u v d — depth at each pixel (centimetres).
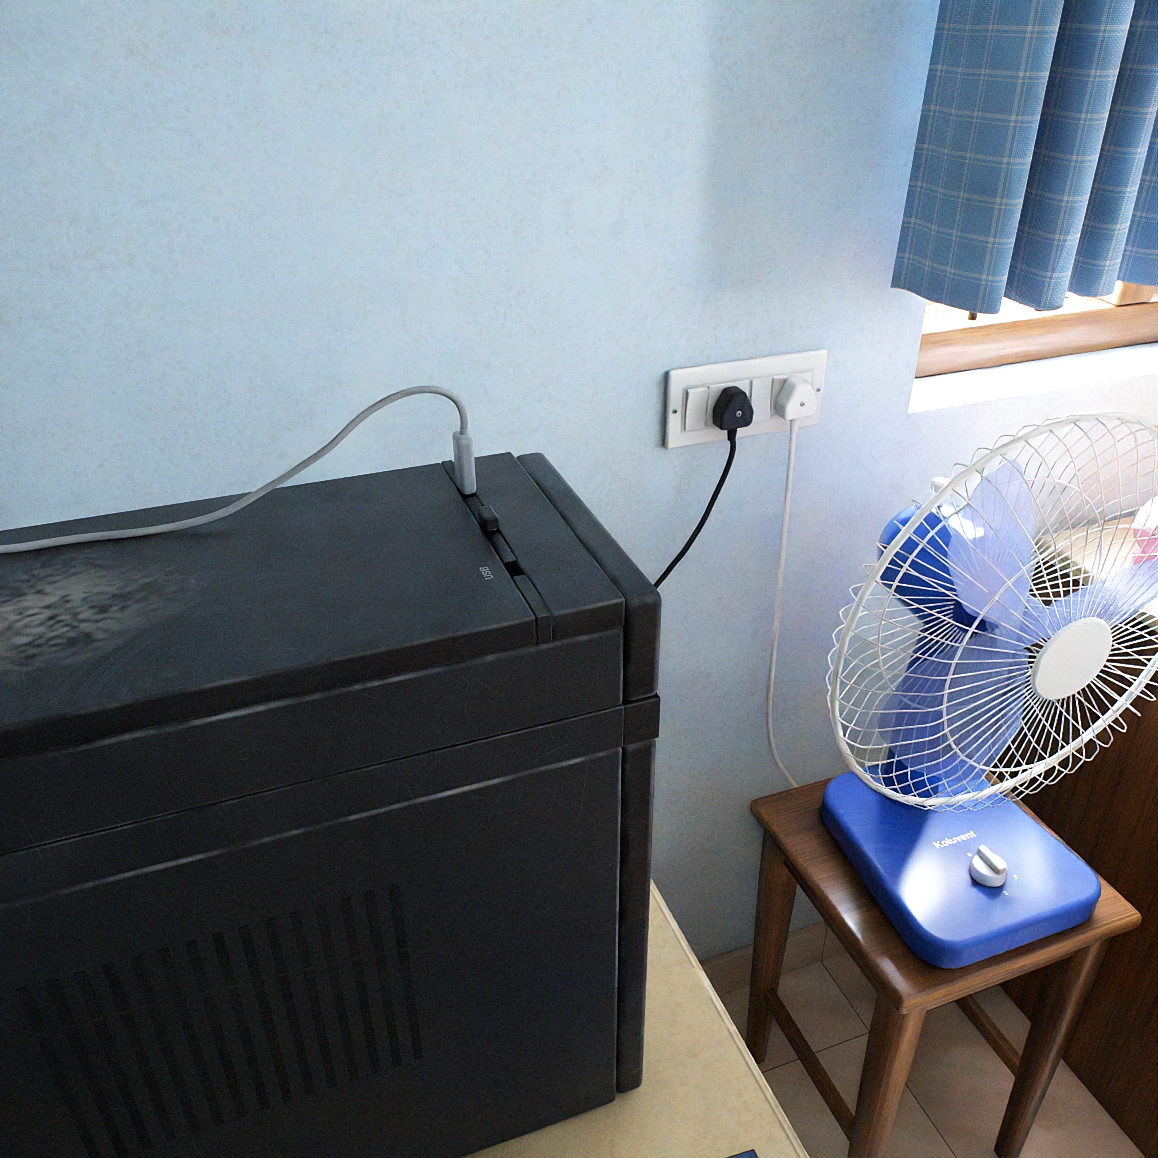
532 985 58.3
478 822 50.7
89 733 40.8
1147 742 125.7
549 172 91.3
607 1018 62.4
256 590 47.9
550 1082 63.5
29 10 72.8
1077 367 132.3
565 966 58.5
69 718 40.2
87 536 51.9
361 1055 56.0
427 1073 58.8
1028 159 89.5
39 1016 46.7
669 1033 72.5
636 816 54.6
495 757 49.0
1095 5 85.4
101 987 47.3
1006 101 88.0
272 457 94.9
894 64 97.9
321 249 87.6
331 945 51.1
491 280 94.1
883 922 111.8
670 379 104.9
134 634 44.8
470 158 88.3
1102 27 85.5
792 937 160.9
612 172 93.3
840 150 100.2
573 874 55.0
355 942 51.6
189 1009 49.9
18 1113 49.2
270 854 47.0
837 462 119.0
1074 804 139.5
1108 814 134.0
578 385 102.4
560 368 100.8
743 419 107.2
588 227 95.0
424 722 46.5
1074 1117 144.3
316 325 90.5
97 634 44.8
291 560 50.3
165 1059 50.9
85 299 83.0
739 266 102.3
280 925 49.3
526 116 88.3
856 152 100.9
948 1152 140.2
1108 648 94.7
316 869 48.4
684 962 77.6
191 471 92.8
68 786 41.6
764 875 132.5
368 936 51.8
